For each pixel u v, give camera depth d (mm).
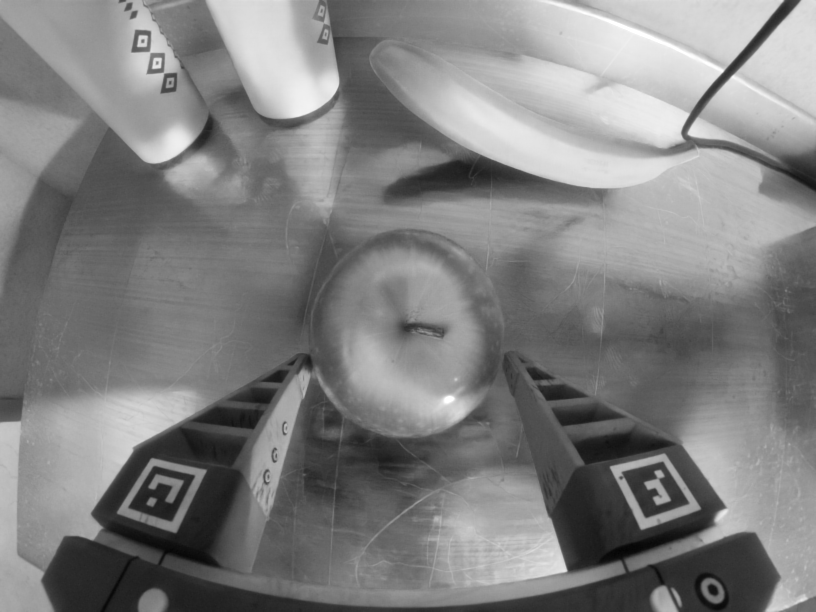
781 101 167
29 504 136
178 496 56
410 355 105
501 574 144
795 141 194
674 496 52
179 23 189
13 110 250
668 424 162
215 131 202
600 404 88
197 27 198
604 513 53
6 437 832
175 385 163
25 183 393
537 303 177
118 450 152
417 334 112
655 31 175
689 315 178
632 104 219
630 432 79
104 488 146
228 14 112
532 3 174
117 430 155
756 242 195
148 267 178
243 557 59
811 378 168
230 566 53
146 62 122
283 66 153
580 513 59
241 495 64
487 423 163
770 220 202
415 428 104
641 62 195
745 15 130
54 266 178
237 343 169
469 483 156
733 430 160
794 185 217
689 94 205
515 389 114
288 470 156
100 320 170
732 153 217
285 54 145
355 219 186
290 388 105
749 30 138
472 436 162
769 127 195
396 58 122
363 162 194
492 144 159
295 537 147
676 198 198
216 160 195
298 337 171
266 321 172
